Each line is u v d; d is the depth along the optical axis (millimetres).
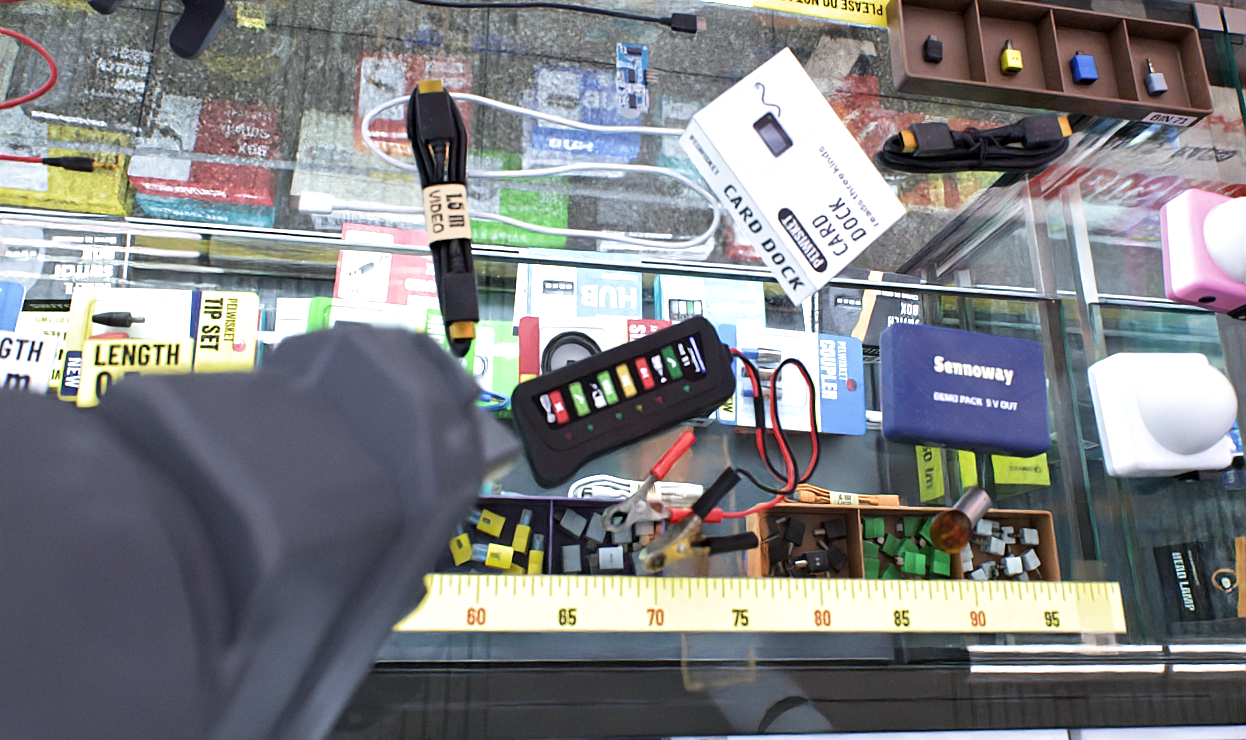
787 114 532
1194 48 645
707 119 518
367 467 179
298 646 175
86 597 116
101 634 116
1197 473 531
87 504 123
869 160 541
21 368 447
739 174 515
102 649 116
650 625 469
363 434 185
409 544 184
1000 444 514
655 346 495
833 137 536
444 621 451
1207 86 632
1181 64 656
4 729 103
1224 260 563
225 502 149
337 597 176
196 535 150
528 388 474
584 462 472
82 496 123
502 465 252
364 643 199
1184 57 654
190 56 510
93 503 124
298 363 191
